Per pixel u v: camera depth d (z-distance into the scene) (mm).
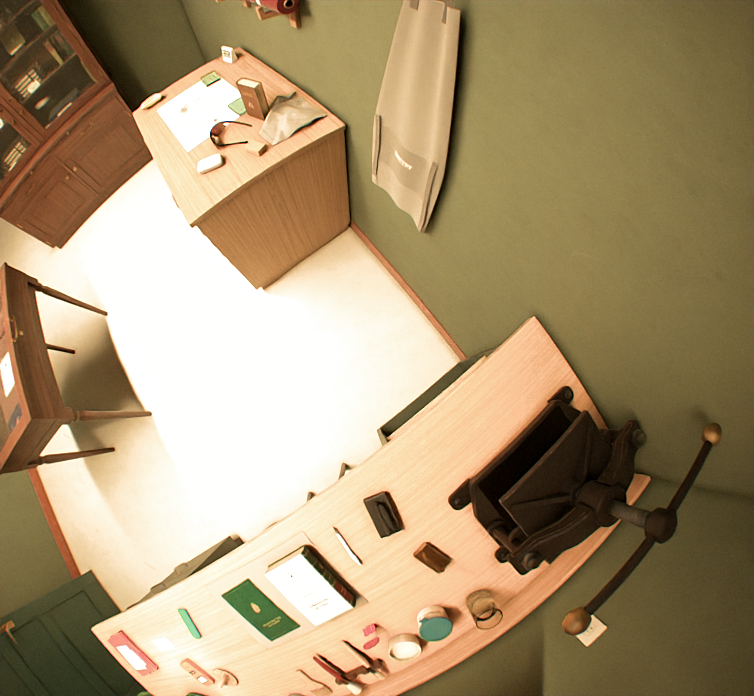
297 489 1607
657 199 338
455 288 1256
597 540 670
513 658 509
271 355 1729
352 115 955
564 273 668
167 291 1780
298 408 1684
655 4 118
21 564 878
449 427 808
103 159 1581
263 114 982
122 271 1801
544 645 488
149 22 1126
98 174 1644
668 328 454
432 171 772
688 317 393
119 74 1334
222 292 1785
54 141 1112
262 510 1577
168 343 1724
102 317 1740
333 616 656
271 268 1619
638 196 370
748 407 303
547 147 474
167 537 1509
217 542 1526
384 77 627
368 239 1752
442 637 627
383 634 691
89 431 1600
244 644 663
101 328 1727
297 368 1721
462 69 483
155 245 1836
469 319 1329
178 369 1699
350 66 739
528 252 741
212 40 1340
